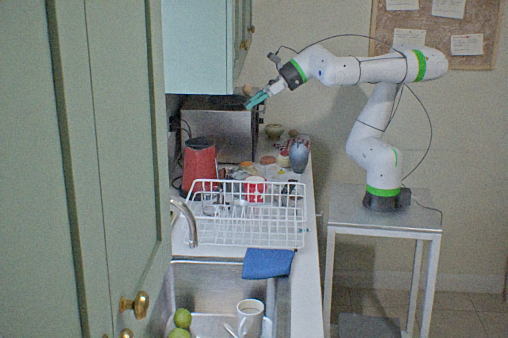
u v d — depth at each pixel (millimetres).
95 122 607
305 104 3142
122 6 719
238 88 3043
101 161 629
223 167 2747
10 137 439
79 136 561
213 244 2034
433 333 3102
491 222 3309
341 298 3389
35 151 483
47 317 518
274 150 2961
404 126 3150
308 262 1974
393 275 3451
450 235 3352
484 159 3185
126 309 719
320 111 3150
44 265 508
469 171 3214
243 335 1874
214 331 1940
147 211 880
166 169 969
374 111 2487
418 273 2746
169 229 1009
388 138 3178
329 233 2333
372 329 2723
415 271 2745
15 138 447
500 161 3183
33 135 478
